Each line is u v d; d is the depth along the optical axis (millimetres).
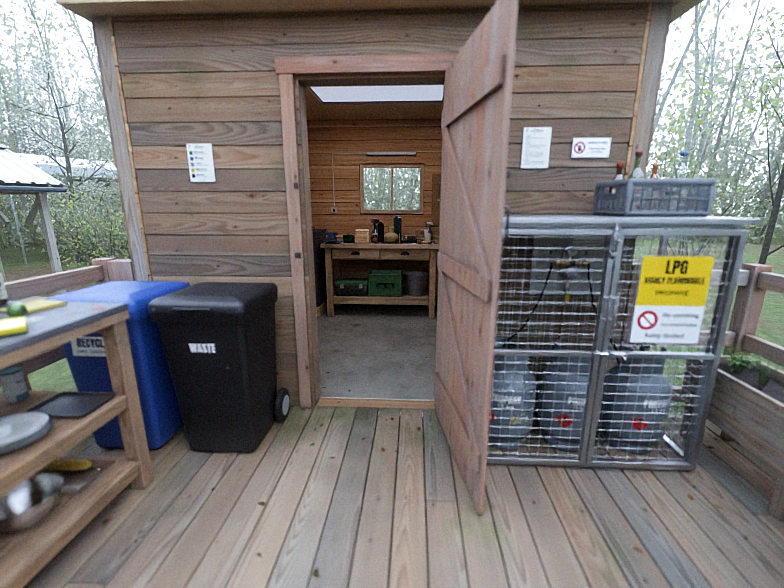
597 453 2036
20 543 1312
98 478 1622
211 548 1473
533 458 1911
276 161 2142
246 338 1820
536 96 1995
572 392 1816
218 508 1666
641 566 1402
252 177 2171
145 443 1771
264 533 1540
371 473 1884
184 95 2083
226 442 1992
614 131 2014
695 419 1837
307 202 2251
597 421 2005
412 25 1947
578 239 2122
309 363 2410
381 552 1457
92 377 1910
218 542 1499
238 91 2063
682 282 1653
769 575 1369
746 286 2194
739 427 1770
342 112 4122
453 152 1794
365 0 1848
